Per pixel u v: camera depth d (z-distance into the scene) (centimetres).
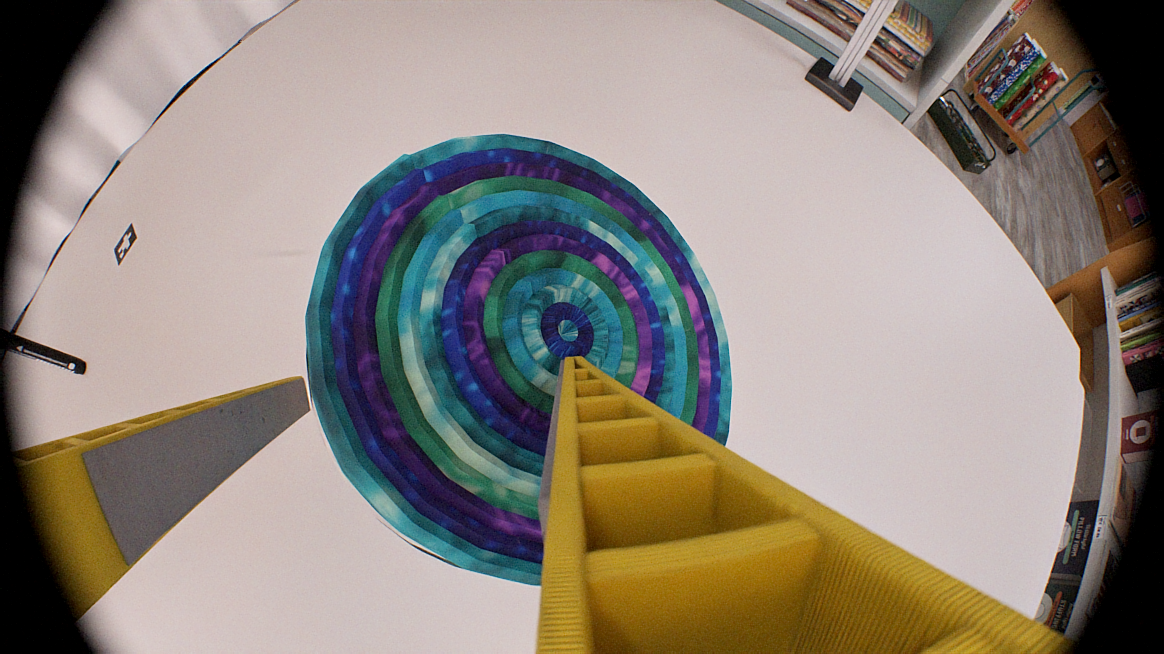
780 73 35.0
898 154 33.3
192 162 28.3
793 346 25.9
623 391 6.0
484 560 8.1
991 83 134.4
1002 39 120.6
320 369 7.6
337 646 18.3
